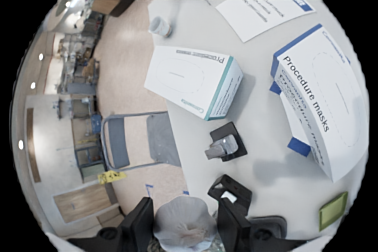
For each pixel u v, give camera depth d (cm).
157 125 80.2
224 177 23.1
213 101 16.1
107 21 309.5
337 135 7.1
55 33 190.4
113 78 235.0
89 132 314.2
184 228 5.7
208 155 19.1
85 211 228.7
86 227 204.7
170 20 29.9
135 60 172.8
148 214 6.5
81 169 229.2
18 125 79.6
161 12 32.1
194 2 24.3
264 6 14.9
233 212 5.7
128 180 232.0
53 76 298.0
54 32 181.0
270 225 17.1
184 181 131.3
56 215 140.6
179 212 6.7
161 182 158.2
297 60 9.2
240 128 22.1
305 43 8.1
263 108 19.3
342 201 7.4
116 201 322.4
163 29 27.4
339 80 6.2
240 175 22.7
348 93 5.4
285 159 17.4
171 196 148.9
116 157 71.2
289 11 12.1
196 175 29.5
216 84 15.6
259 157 20.3
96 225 234.1
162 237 5.9
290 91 12.8
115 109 233.8
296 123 16.0
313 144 12.4
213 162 26.3
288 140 17.0
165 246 5.5
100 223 247.4
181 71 18.9
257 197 20.6
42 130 183.5
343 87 5.9
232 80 17.1
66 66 353.1
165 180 152.1
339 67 5.7
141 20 161.1
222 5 20.1
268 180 19.3
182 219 6.3
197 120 27.8
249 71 19.9
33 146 146.1
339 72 5.9
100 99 311.6
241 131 22.0
